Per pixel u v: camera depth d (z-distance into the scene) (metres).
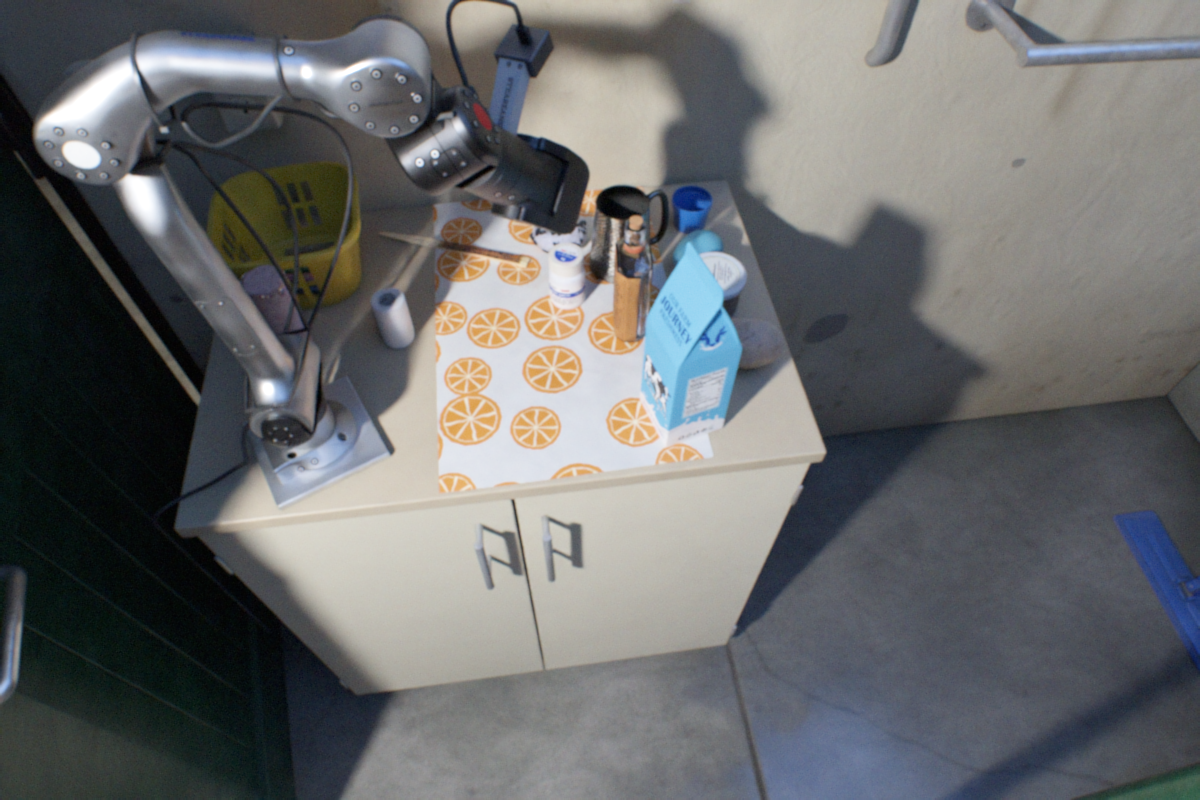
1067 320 1.724
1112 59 0.988
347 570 1.048
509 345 1.032
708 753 1.541
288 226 1.170
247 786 1.294
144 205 0.611
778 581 1.760
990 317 1.670
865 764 1.529
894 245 1.438
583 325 1.054
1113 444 1.988
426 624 1.258
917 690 1.616
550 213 0.762
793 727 1.571
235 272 0.957
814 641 1.678
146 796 0.929
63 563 0.908
